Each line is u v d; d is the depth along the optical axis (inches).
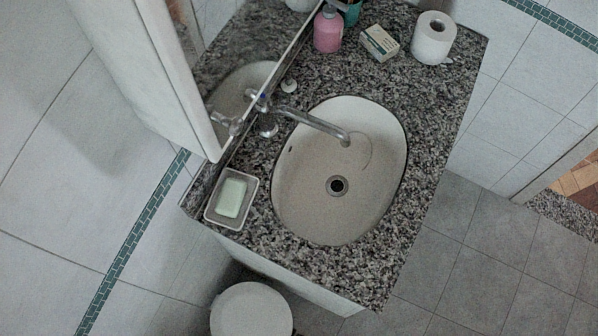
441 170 37.98
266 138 39.10
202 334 61.20
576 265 67.35
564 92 44.14
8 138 14.49
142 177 26.80
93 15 14.22
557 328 63.25
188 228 38.39
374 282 34.38
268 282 67.32
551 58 41.19
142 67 16.44
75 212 21.11
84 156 20.10
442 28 40.06
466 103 40.57
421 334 64.01
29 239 17.97
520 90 48.27
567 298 65.17
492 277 67.16
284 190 42.81
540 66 43.14
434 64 41.96
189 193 34.28
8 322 17.87
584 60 38.49
